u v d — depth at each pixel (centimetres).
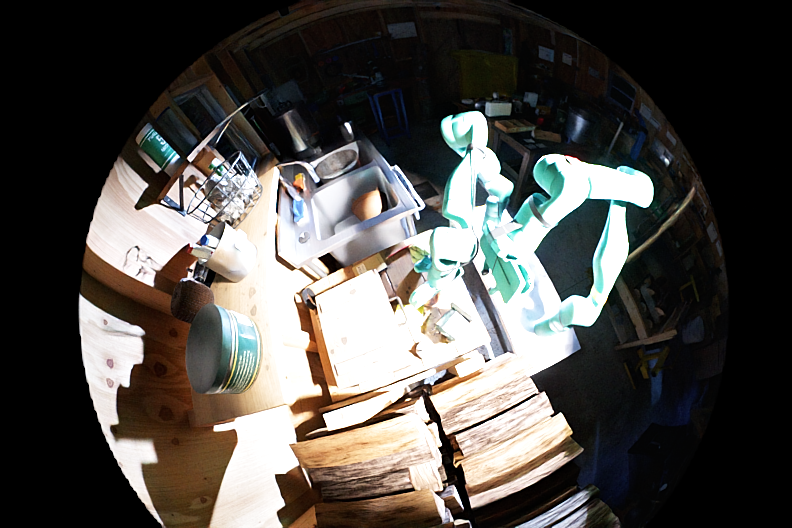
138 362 16.2
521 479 37.9
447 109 267.7
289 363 70.8
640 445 73.7
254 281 25.9
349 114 229.5
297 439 54.8
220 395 21.5
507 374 56.7
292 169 118.8
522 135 113.7
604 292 41.2
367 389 72.0
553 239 158.8
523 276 36.1
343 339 62.0
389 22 93.7
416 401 48.1
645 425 84.3
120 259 11.0
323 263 130.4
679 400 68.6
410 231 98.8
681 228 90.2
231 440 32.3
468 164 35.7
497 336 145.5
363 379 57.2
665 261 118.0
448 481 50.4
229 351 16.7
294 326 84.7
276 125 87.1
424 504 30.0
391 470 37.4
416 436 38.3
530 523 28.7
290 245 85.3
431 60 180.4
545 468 37.0
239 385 18.6
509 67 127.7
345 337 62.1
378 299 63.8
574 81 116.0
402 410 44.2
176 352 27.5
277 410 53.4
